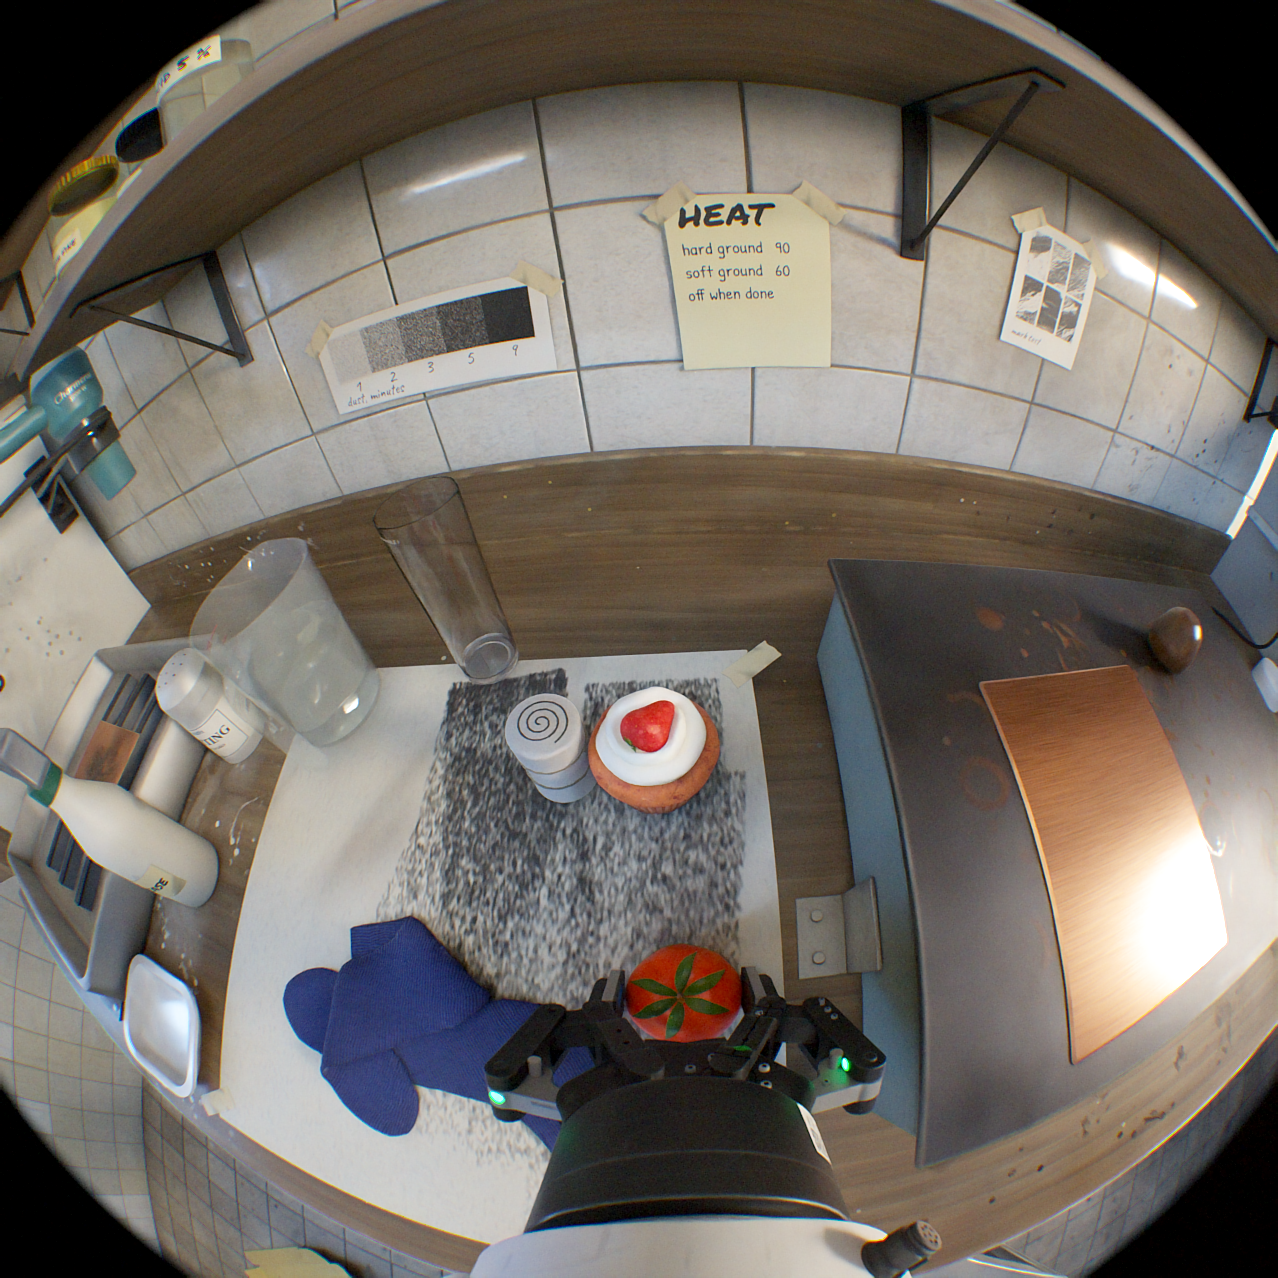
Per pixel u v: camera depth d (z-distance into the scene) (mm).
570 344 335
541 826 285
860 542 436
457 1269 80
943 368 307
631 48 90
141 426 319
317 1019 193
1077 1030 84
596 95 150
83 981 117
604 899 252
